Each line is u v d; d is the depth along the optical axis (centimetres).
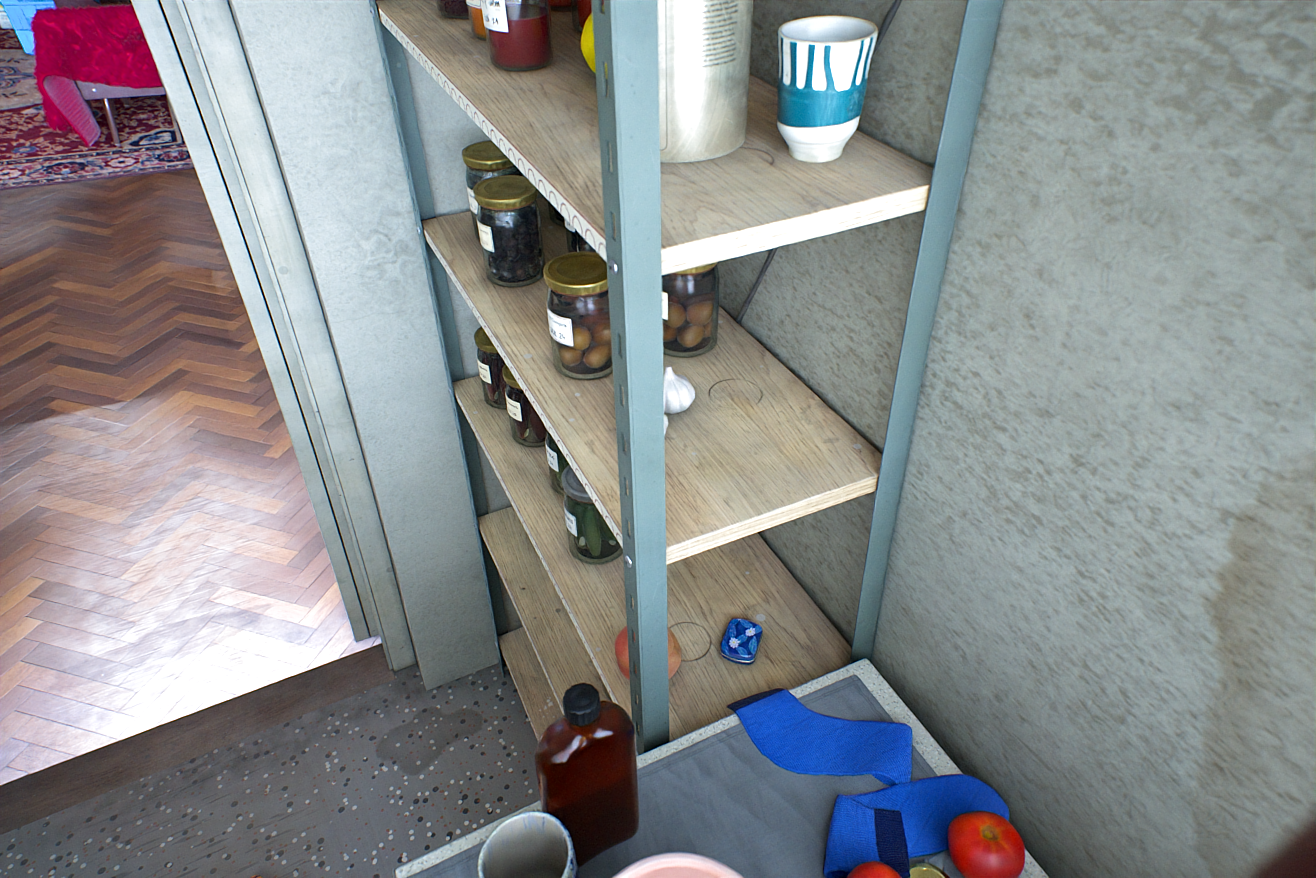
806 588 125.9
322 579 238.8
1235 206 58.5
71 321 344.7
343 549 203.3
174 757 199.2
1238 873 73.7
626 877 72.6
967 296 81.0
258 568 242.7
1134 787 80.4
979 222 77.4
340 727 203.7
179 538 252.5
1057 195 69.7
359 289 151.6
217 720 205.4
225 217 156.3
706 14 75.2
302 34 129.3
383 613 203.5
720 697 110.9
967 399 84.6
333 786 192.9
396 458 172.6
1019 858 85.7
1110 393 70.2
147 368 319.6
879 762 96.5
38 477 274.5
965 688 98.2
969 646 95.3
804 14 91.9
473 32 114.2
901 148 83.7
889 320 92.0
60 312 349.9
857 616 107.4
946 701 102.2
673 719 108.6
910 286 87.6
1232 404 62.0
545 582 171.5
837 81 75.9
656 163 63.7
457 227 145.4
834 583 118.1
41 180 445.0
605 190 66.0
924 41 78.0
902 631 106.3
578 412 105.0
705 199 75.4
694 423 102.9
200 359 323.8
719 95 79.5
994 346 79.6
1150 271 64.5
